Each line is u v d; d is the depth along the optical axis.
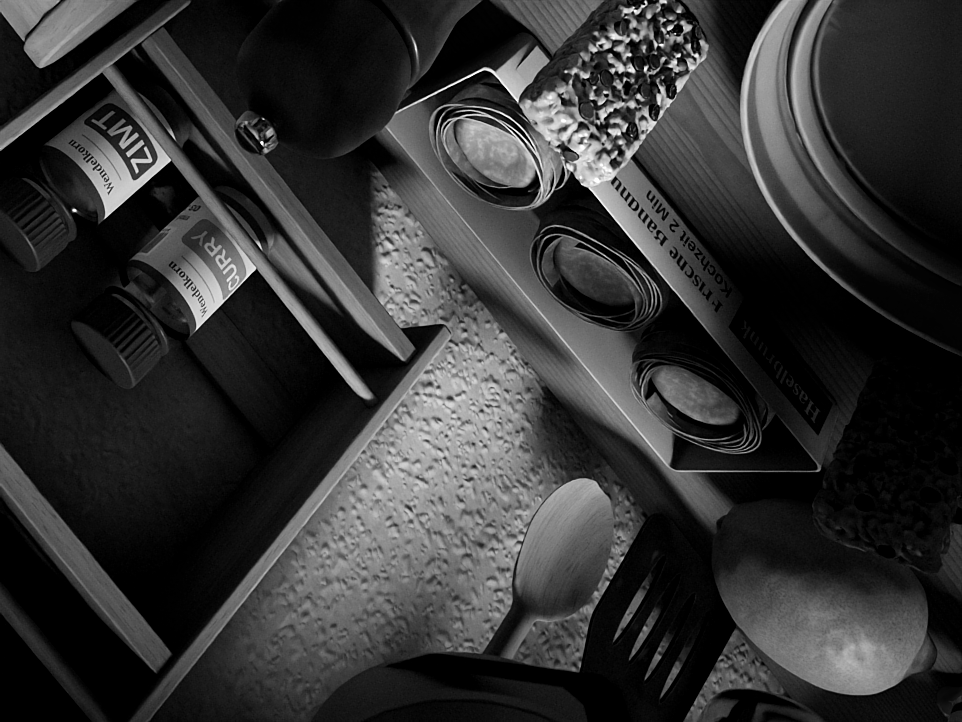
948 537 0.351
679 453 0.504
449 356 0.578
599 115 0.358
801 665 0.450
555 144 0.360
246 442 0.509
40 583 0.447
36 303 0.486
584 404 0.578
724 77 0.402
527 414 0.588
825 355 0.443
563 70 0.359
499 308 0.582
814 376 0.452
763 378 0.436
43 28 0.365
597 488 0.512
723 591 0.480
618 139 0.358
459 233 0.570
